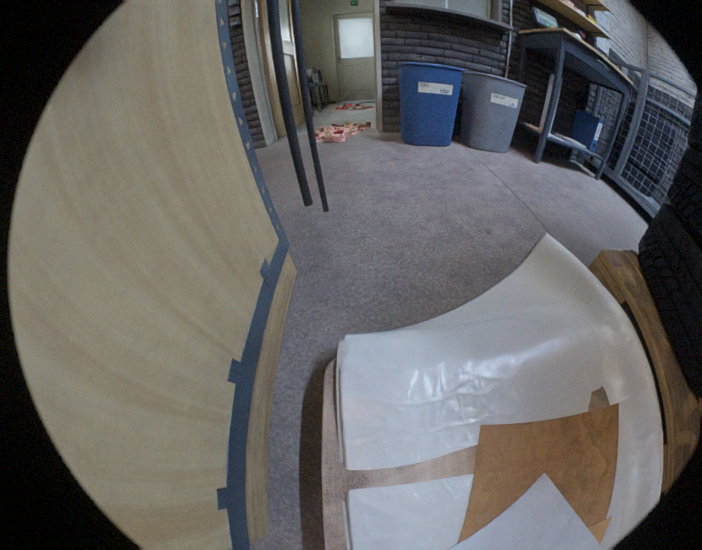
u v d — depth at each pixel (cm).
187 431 11.4
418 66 78.3
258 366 29.1
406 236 59.2
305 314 43.6
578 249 54.8
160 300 12.6
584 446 11.7
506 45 78.8
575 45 39.1
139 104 6.6
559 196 80.6
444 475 14.2
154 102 8.1
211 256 20.5
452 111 98.9
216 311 20.8
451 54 92.9
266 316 33.1
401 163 96.2
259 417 25.6
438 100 93.3
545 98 104.9
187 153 14.7
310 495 20.0
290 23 110.0
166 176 12.6
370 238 59.0
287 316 43.2
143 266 10.9
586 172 121.7
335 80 318.9
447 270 50.5
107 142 5.0
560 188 87.6
